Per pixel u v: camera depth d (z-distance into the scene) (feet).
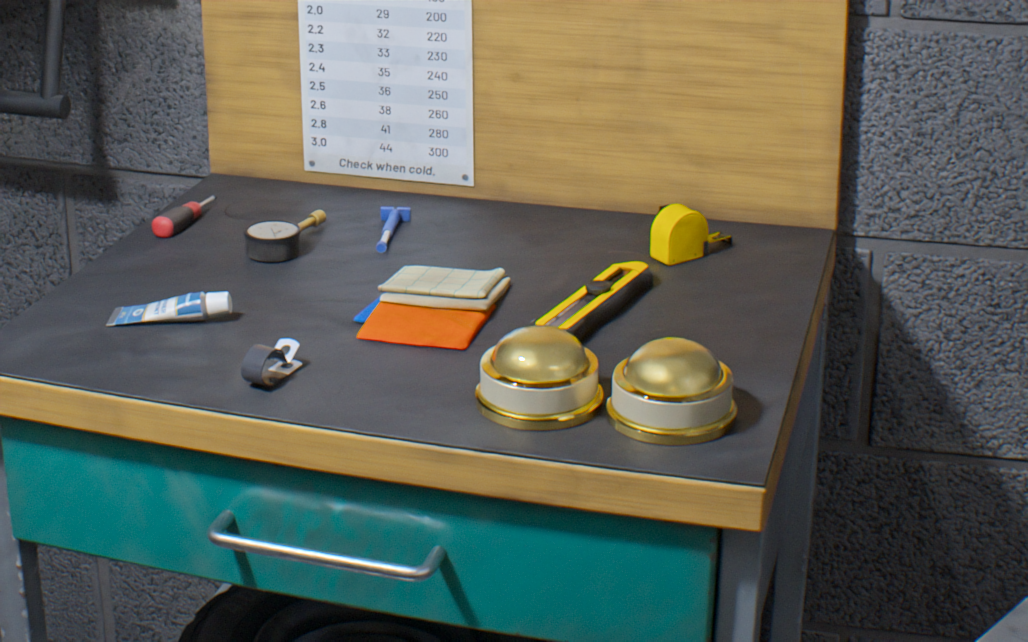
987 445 5.403
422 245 5.410
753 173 5.436
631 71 5.514
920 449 5.496
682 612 4.007
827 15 5.233
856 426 5.567
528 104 5.673
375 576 4.311
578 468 3.981
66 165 6.521
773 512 4.254
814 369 5.192
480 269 5.194
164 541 4.539
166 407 4.383
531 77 5.647
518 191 5.756
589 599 4.094
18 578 4.826
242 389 4.441
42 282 6.674
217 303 4.841
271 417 4.277
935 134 5.257
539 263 5.220
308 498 4.330
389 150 5.892
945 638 5.620
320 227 5.601
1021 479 5.384
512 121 5.707
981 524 5.470
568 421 4.147
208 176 6.144
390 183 5.929
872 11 5.244
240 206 5.824
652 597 4.028
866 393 5.540
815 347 5.151
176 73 6.227
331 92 5.924
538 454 4.028
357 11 5.818
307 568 4.384
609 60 5.533
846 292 5.477
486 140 5.758
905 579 5.616
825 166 5.341
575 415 4.157
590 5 5.516
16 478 4.683
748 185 5.451
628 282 4.898
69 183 6.535
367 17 5.810
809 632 5.803
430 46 5.748
